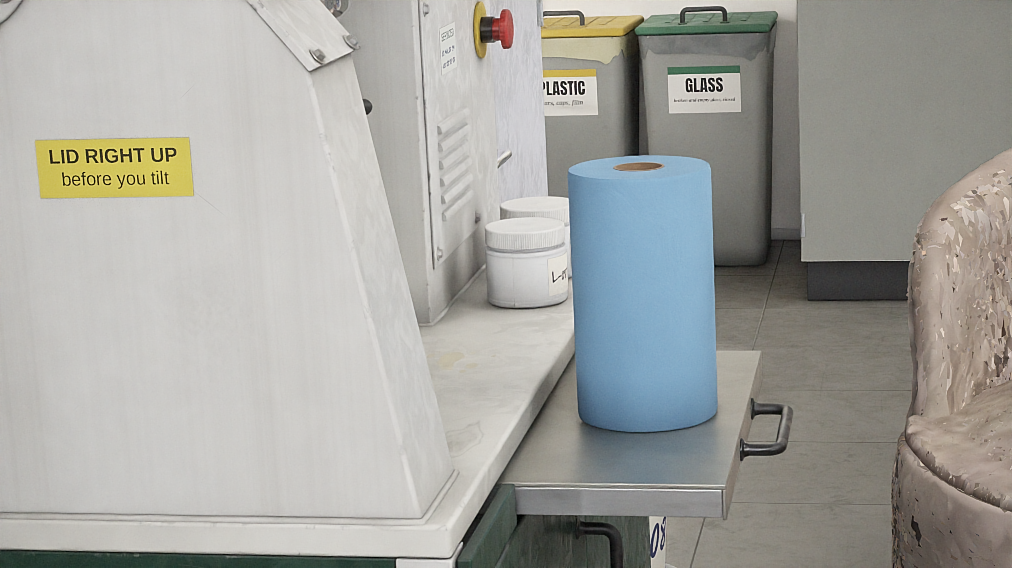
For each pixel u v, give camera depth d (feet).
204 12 4.543
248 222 4.632
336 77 4.718
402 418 4.718
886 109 14.616
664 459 5.396
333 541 4.751
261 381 4.711
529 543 5.441
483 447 5.261
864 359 13.582
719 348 14.034
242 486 4.777
